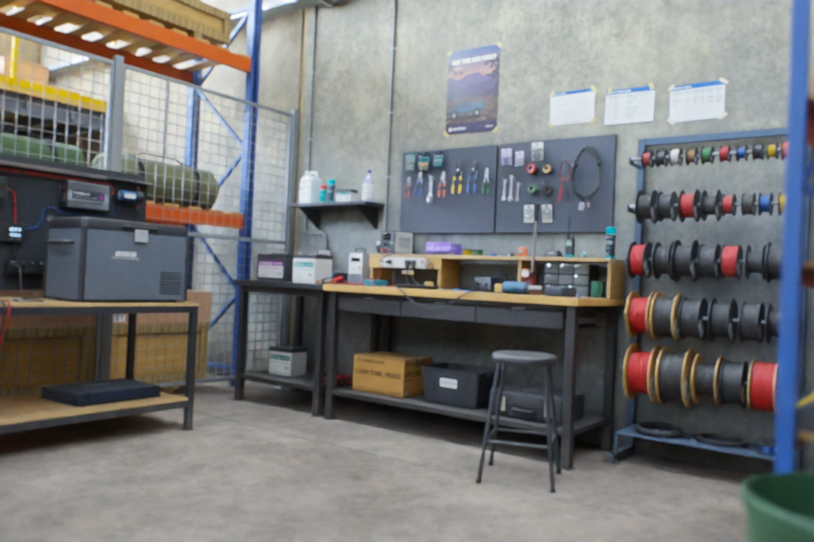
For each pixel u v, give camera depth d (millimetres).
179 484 3120
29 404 3764
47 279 3838
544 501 3111
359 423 4589
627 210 3972
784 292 1737
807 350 3639
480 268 4818
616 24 4312
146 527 2586
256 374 5209
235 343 5779
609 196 4274
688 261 3724
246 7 5905
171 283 4076
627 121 4244
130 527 2579
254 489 3096
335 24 5714
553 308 3774
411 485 3262
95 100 7320
